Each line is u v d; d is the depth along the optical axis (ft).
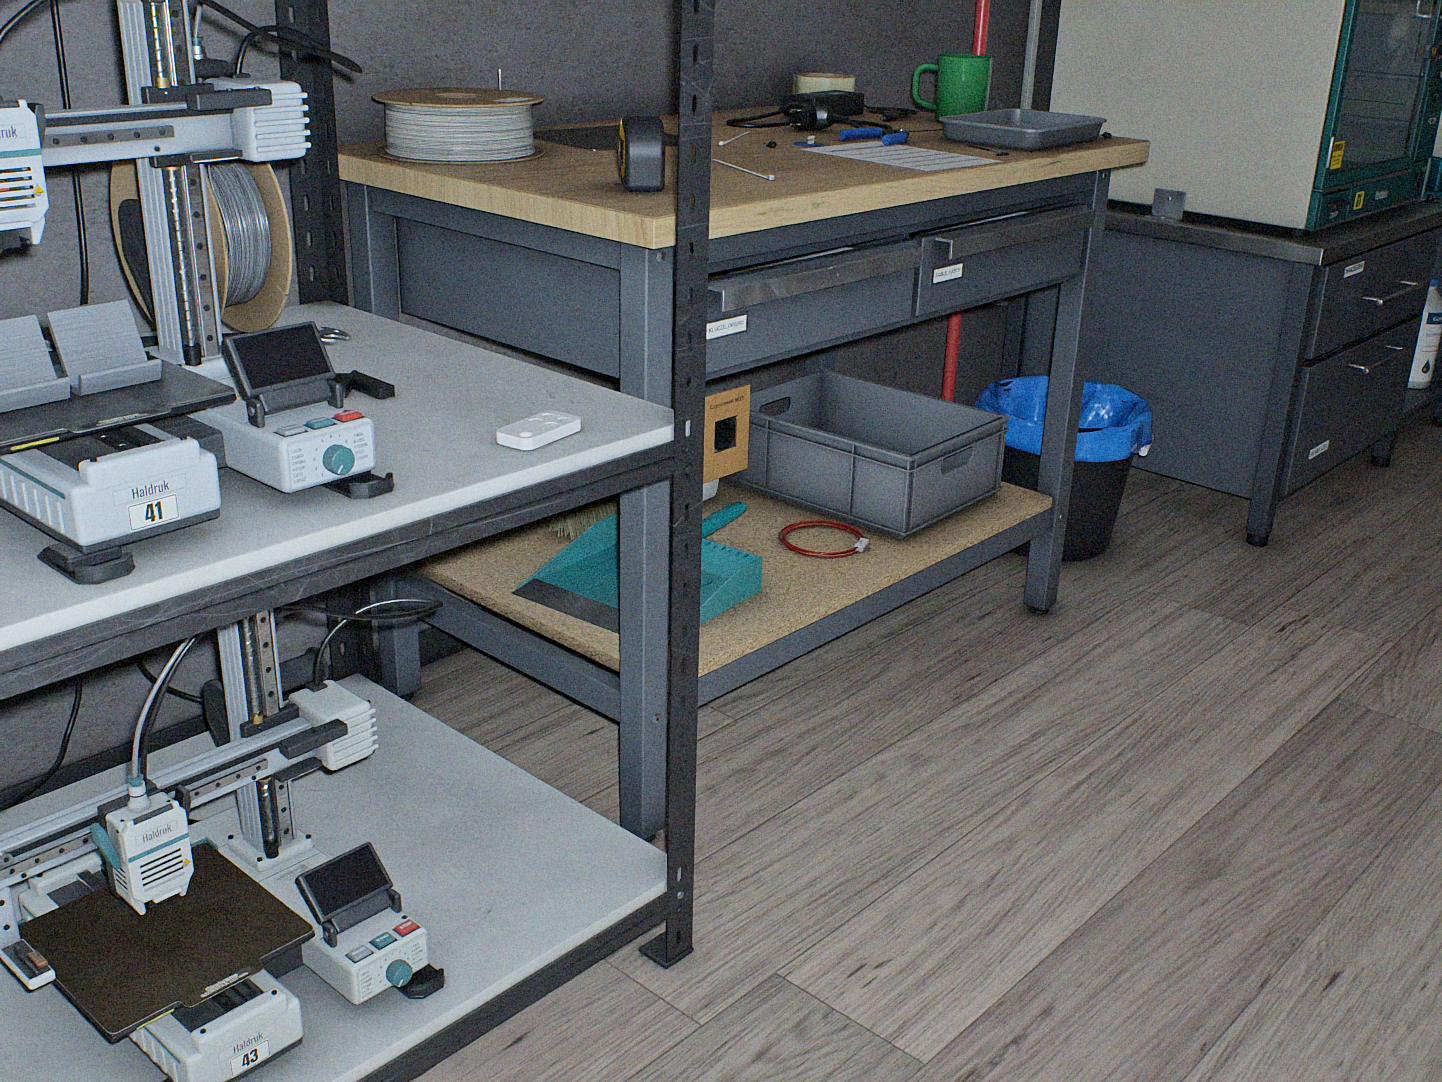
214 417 3.612
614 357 5.138
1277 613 7.770
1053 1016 4.785
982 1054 4.610
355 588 5.925
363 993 4.137
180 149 3.568
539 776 6.046
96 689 5.683
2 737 5.446
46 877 4.320
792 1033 4.673
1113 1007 4.834
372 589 6.572
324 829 5.020
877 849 5.638
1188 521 8.983
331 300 5.469
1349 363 8.721
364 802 5.183
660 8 6.869
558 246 5.010
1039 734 6.499
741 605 6.061
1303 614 7.769
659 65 6.968
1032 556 7.565
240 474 3.716
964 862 5.575
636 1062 4.530
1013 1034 4.700
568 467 3.935
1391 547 8.694
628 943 5.065
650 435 4.144
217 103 3.463
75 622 2.992
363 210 5.701
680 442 4.230
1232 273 8.336
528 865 4.867
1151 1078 4.532
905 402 7.547
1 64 4.775
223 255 4.045
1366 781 6.211
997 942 5.133
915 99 7.129
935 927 5.201
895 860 5.574
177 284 3.754
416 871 4.815
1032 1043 4.663
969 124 6.335
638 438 4.110
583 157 5.641
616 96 6.821
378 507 3.536
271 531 3.376
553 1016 4.711
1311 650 7.369
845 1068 4.535
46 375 3.300
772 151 5.967
